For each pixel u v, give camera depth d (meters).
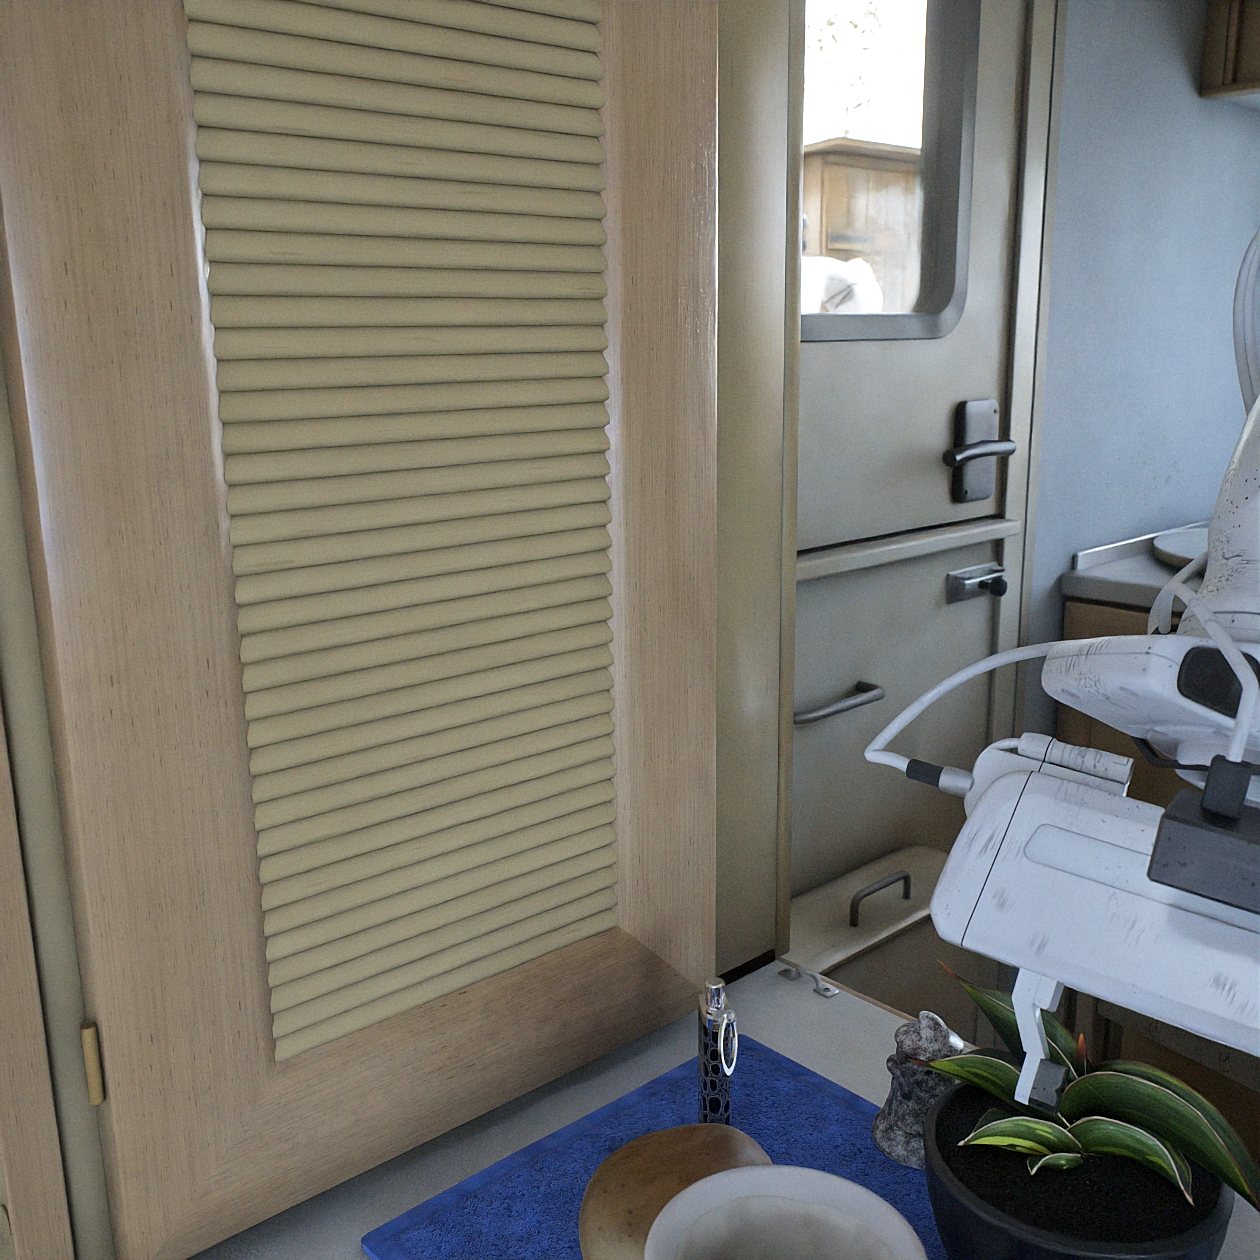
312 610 0.507
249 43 0.454
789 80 0.670
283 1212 0.566
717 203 0.609
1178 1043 0.868
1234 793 0.398
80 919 0.470
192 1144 0.506
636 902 0.651
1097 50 1.463
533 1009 0.615
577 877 0.630
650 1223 0.457
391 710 0.539
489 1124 0.627
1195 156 1.665
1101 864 0.473
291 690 0.508
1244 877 0.383
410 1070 0.572
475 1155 0.604
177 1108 0.499
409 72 0.496
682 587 0.634
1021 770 0.497
